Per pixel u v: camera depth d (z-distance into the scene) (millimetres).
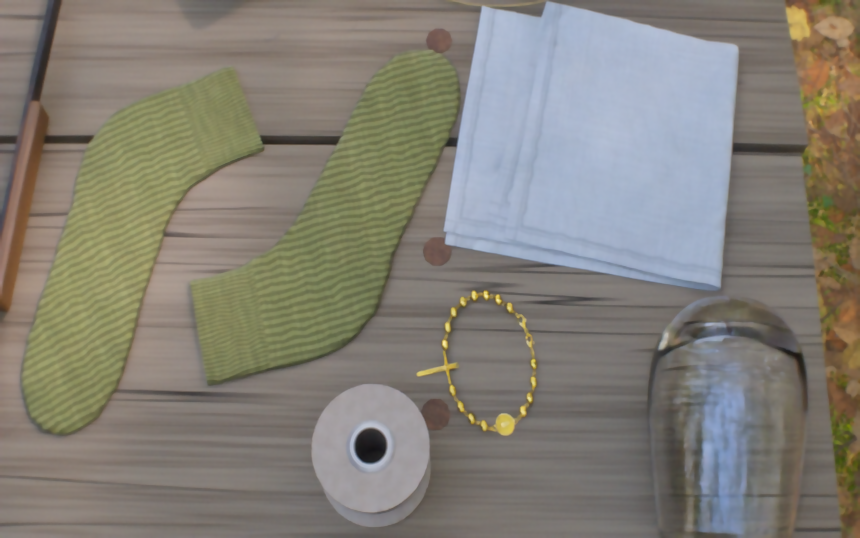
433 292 667
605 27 725
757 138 703
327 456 586
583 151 695
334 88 715
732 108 703
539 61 717
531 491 627
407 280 670
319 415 642
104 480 628
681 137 698
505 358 653
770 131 705
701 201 680
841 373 1462
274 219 684
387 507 577
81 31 731
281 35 729
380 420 593
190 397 645
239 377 647
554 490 627
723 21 733
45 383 642
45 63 708
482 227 680
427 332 659
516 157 695
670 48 721
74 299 661
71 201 688
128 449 635
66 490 626
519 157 695
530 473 630
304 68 720
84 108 710
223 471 630
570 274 671
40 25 732
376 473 583
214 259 675
